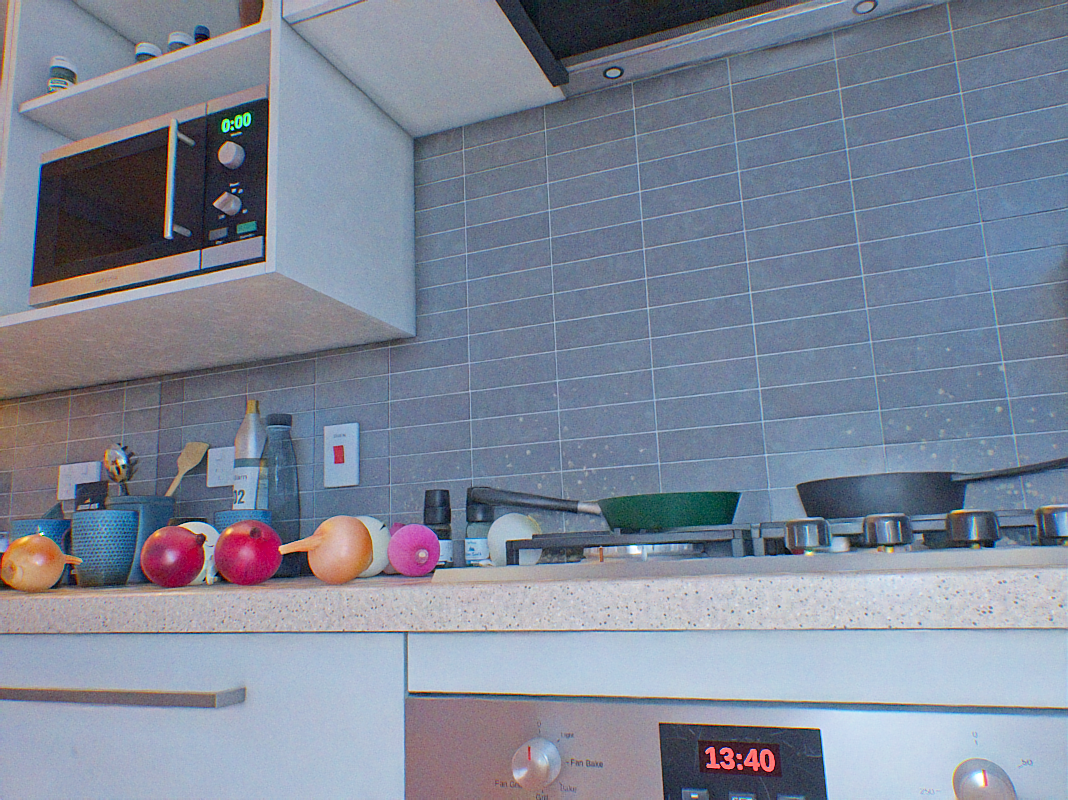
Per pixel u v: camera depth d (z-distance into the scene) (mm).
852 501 945
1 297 1361
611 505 1066
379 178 1431
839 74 1276
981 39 1205
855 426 1184
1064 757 544
